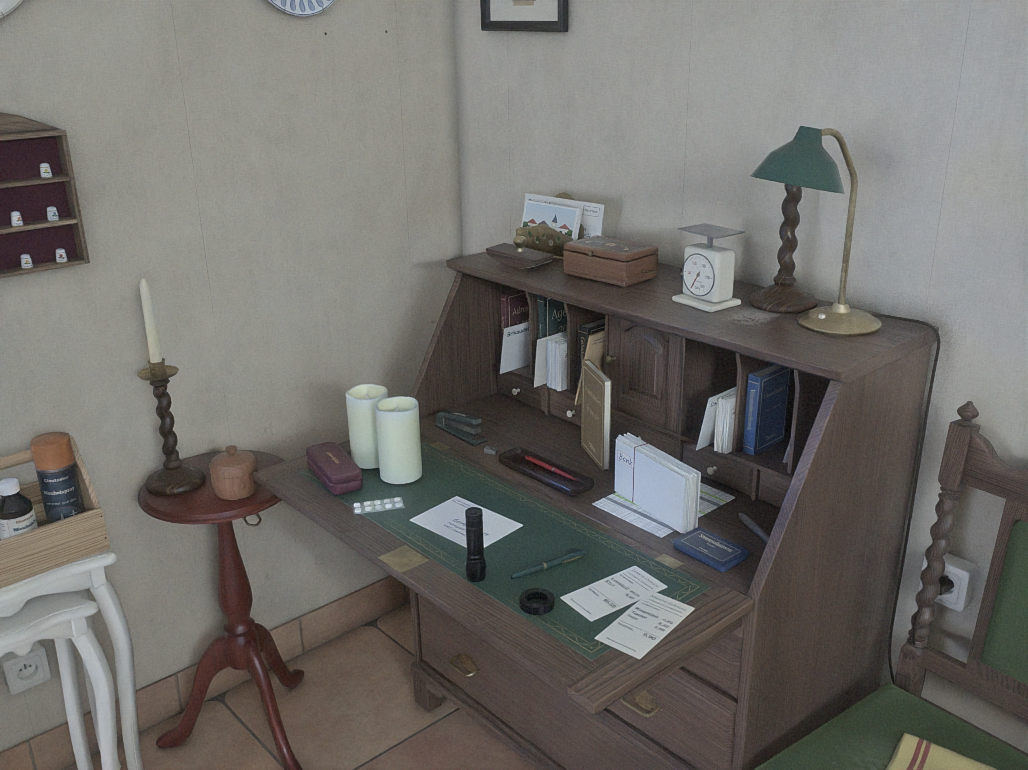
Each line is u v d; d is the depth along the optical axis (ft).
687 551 5.138
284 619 8.143
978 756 5.007
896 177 5.312
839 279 5.733
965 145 4.995
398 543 5.309
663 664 4.354
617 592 4.834
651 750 5.686
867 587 5.623
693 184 6.348
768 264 6.076
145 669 7.379
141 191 6.397
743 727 5.063
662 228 6.639
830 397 4.770
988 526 5.438
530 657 4.371
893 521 5.620
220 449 7.305
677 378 5.906
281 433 7.630
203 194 6.685
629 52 6.459
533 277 6.314
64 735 7.048
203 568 7.483
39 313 6.172
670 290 5.991
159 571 7.236
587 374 6.147
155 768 7.120
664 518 5.447
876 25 5.178
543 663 4.330
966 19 4.833
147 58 6.197
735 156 6.051
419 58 7.558
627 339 6.169
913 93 5.125
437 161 7.937
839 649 5.592
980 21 4.787
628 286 6.087
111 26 6.003
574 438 6.550
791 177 4.661
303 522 8.006
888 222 5.414
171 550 7.256
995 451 5.075
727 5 5.817
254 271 7.100
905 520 5.821
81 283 6.296
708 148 6.186
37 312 6.162
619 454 5.691
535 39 7.070
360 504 5.717
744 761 5.148
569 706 6.193
